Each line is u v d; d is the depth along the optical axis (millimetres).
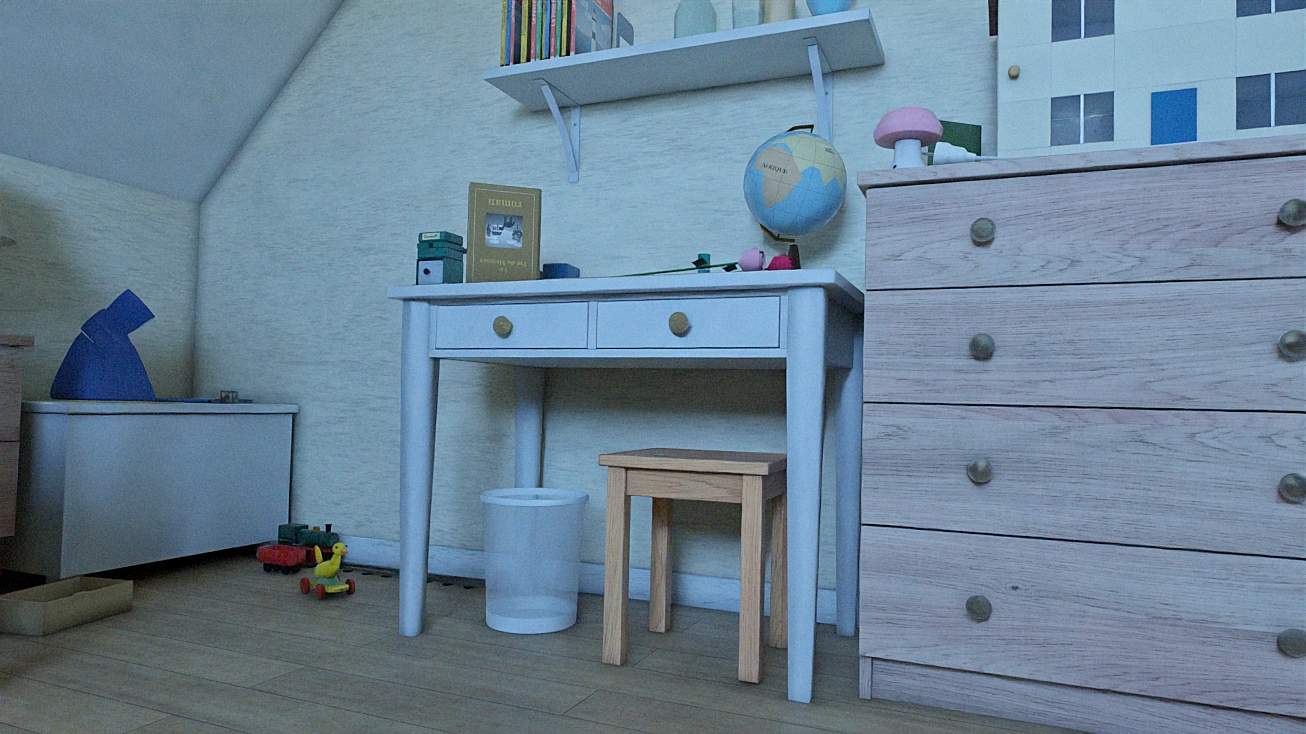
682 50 1672
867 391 1275
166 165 2328
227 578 1993
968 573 1208
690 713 1200
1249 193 1091
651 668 1398
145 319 2051
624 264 1935
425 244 1592
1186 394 1110
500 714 1179
